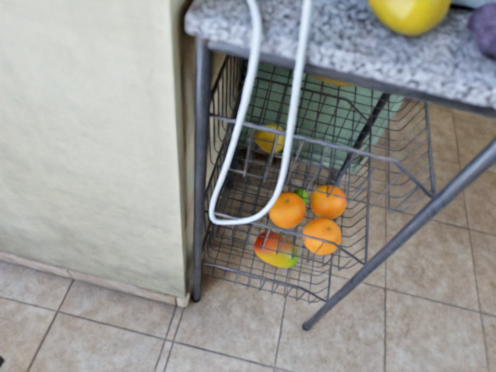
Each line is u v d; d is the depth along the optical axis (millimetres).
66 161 557
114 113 444
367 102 941
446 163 1477
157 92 401
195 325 1025
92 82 410
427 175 1430
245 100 370
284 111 1024
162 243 729
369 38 345
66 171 581
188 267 910
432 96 354
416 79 333
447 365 1048
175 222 643
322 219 750
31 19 358
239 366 982
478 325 1124
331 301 842
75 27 354
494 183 1450
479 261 1248
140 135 468
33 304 1005
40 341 957
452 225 1318
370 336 1067
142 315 1022
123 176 557
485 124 1635
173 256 772
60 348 954
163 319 1023
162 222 654
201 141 477
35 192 665
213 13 336
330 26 348
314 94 956
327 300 899
